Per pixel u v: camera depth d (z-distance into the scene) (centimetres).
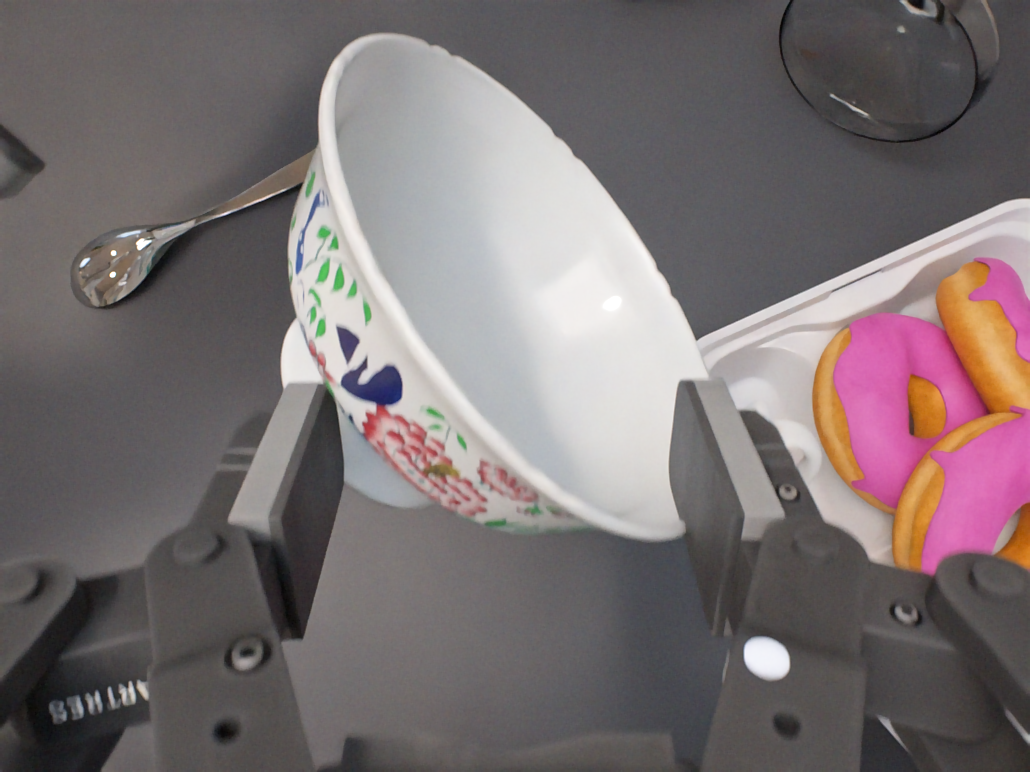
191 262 46.3
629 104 47.9
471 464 11.6
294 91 47.7
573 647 43.8
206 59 47.9
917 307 46.4
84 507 44.4
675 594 44.3
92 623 9.5
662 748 7.8
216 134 47.3
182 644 8.6
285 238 46.5
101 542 44.2
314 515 12.3
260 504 10.7
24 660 8.6
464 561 44.3
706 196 47.2
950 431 39.9
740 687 7.5
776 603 9.1
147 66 47.7
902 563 36.2
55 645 9.0
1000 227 42.9
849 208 47.3
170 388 45.3
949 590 9.2
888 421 37.2
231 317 45.9
